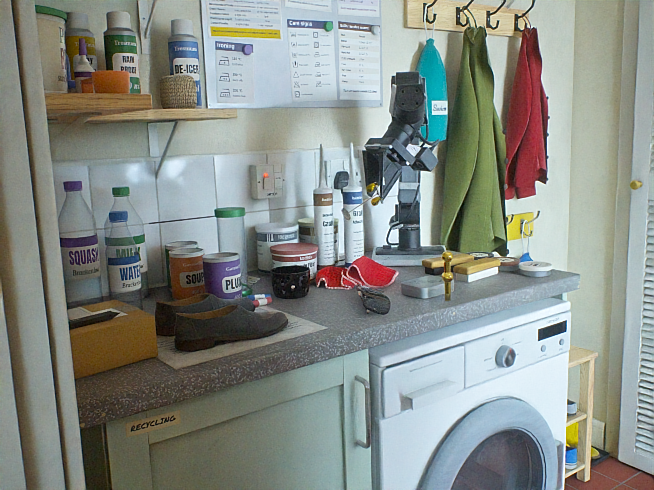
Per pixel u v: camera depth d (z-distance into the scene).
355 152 1.839
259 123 1.655
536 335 1.459
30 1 0.421
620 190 2.283
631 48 2.187
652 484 2.253
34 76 0.427
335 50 1.756
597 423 2.483
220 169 1.600
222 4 1.549
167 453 0.990
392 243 1.836
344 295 1.396
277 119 1.685
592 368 2.218
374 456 1.246
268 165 1.639
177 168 1.535
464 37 1.932
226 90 1.582
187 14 1.510
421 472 1.296
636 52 2.175
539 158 2.140
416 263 1.672
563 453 1.540
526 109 2.093
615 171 2.306
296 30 1.677
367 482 1.234
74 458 0.473
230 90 1.588
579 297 2.492
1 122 0.414
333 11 1.737
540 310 1.464
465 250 1.974
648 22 2.104
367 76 1.829
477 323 1.380
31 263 0.434
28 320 0.438
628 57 2.200
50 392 0.452
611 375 2.404
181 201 1.551
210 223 1.602
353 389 1.185
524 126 2.101
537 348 1.467
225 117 1.360
